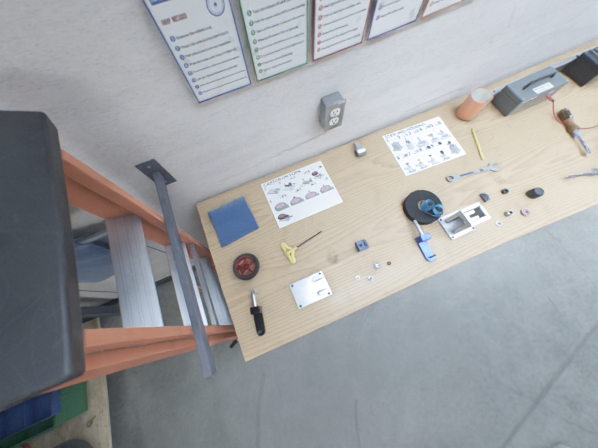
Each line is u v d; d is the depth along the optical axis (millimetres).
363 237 898
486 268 1660
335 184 975
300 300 830
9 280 263
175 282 836
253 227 928
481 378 1461
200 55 487
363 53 671
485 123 1028
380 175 977
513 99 979
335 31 557
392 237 892
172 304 1696
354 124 953
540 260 1660
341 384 1485
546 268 1642
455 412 1415
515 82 985
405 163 988
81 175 422
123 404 1520
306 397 1473
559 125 1004
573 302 1571
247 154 854
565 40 1052
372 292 833
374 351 1533
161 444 1444
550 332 1523
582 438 1361
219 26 457
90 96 500
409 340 1543
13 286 262
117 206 568
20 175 312
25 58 420
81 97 496
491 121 1030
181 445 1436
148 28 441
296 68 627
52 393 1171
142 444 1450
